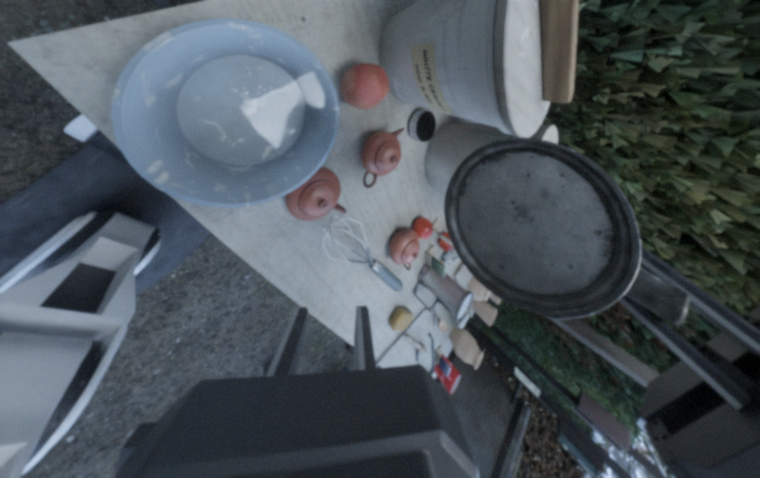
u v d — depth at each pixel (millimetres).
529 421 2094
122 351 704
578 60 534
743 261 478
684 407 96
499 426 1088
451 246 612
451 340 852
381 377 74
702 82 411
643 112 494
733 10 325
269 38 208
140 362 741
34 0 496
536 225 97
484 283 94
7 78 487
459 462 58
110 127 187
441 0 263
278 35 202
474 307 962
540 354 1669
